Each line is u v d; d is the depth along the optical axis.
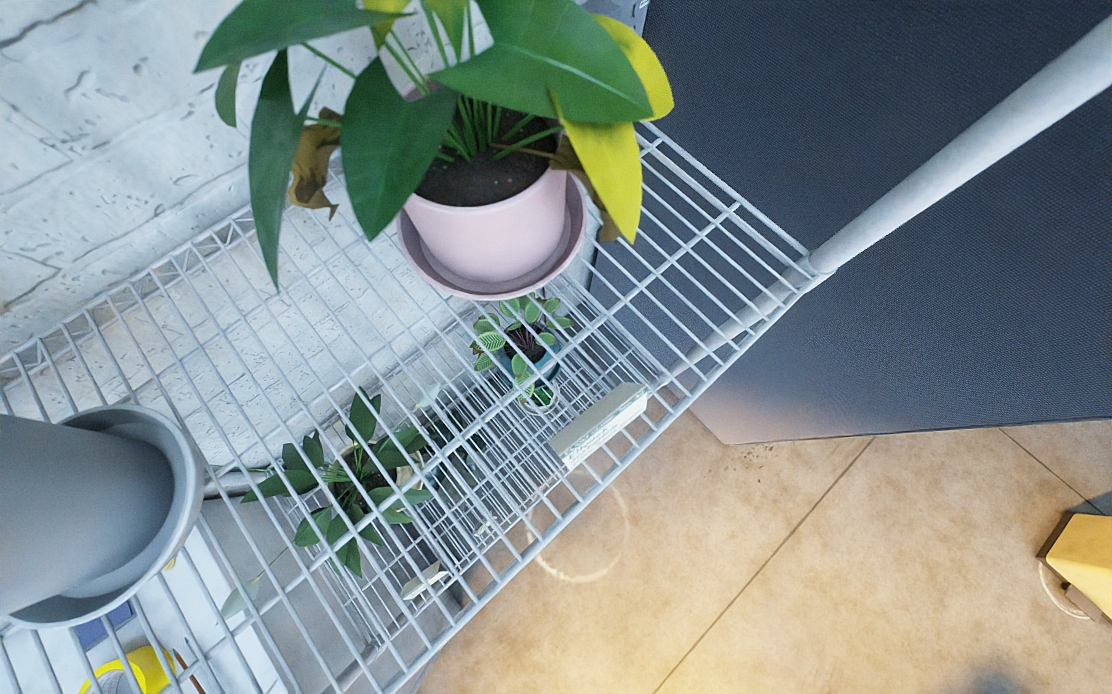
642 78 0.255
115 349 0.422
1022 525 1.394
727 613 1.312
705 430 1.496
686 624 1.303
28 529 0.209
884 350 0.639
